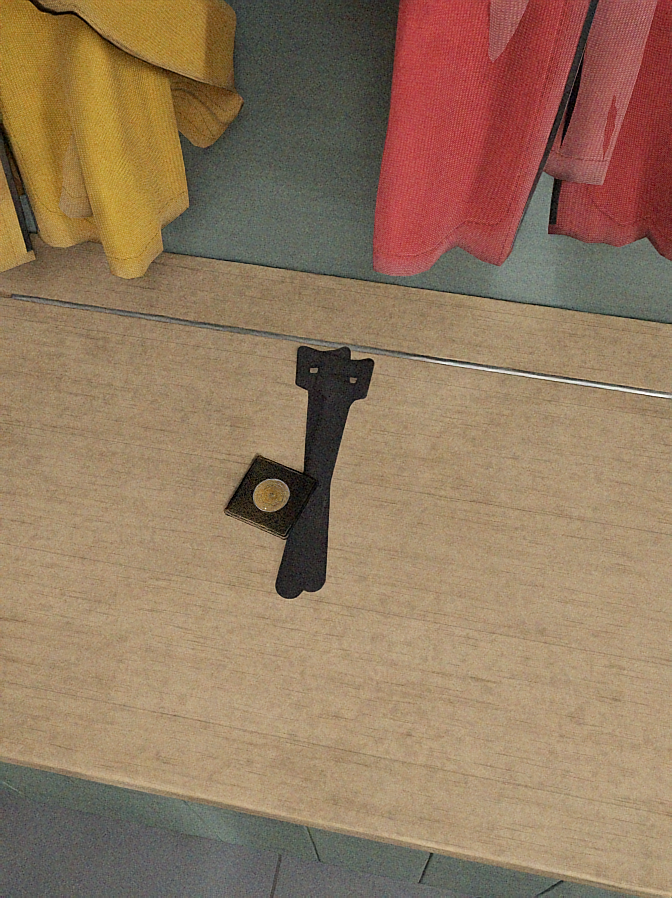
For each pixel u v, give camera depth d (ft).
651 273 2.335
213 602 2.158
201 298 2.548
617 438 2.318
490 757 1.985
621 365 2.412
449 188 1.567
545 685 2.050
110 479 2.309
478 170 1.561
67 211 1.920
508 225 1.629
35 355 2.480
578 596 2.139
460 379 2.408
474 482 2.276
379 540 2.215
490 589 2.152
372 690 2.056
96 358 2.470
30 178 1.878
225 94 1.964
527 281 2.448
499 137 1.495
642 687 2.042
